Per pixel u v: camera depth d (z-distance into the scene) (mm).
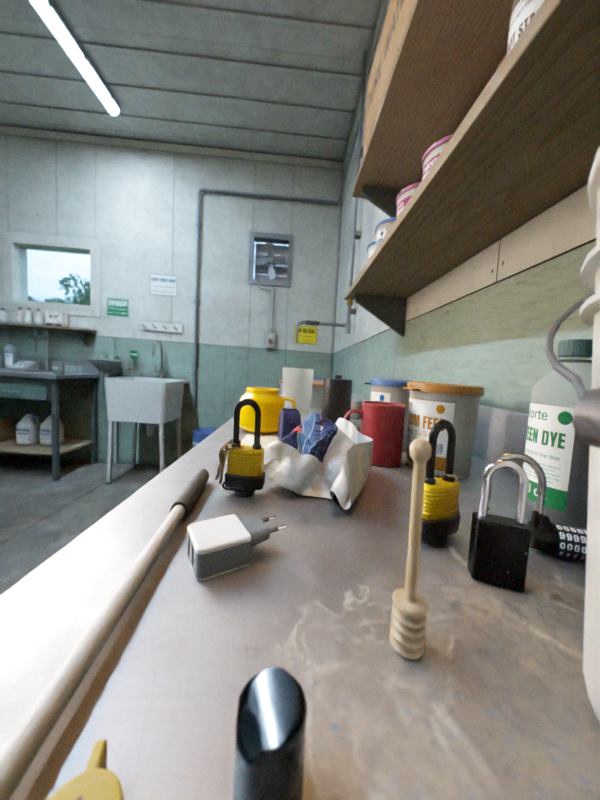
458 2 558
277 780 97
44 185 2997
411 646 164
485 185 465
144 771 114
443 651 174
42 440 2854
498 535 228
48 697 122
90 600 192
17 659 152
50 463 3086
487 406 633
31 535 1850
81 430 3199
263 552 255
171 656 159
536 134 365
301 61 2131
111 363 2886
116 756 118
